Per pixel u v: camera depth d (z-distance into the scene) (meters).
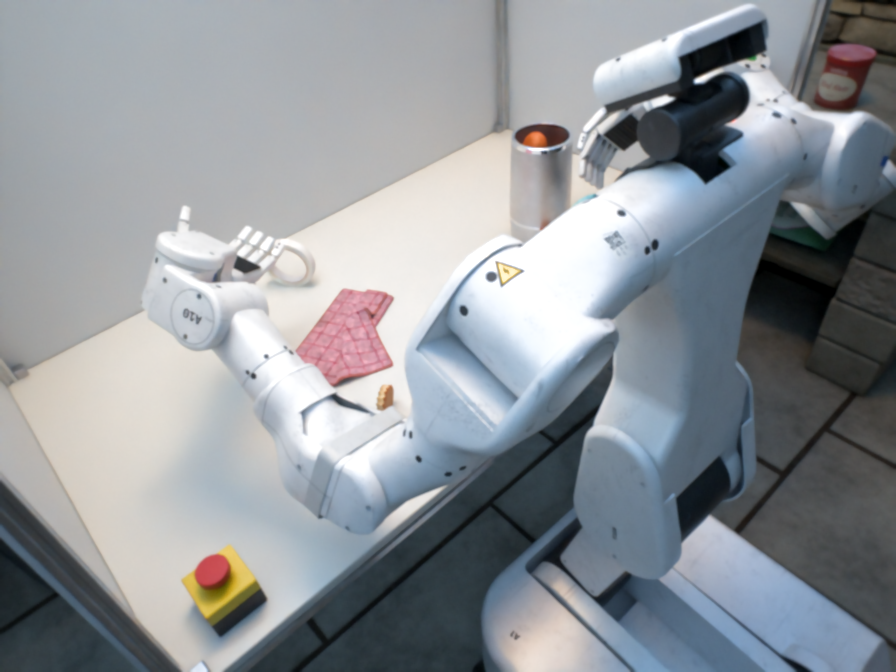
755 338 2.142
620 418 0.784
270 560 0.849
